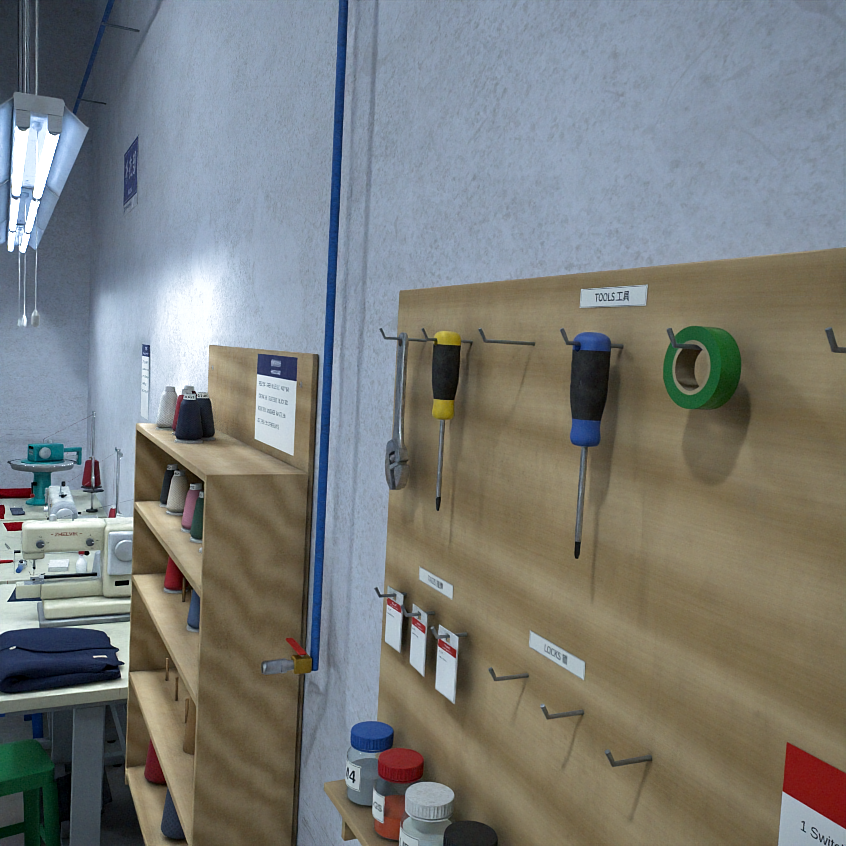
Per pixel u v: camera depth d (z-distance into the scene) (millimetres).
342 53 1424
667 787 751
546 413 923
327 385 1471
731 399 689
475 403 1062
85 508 5043
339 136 1436
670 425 751
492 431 1024
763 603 658
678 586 740
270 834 1689
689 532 729
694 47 755
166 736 2071
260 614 1635
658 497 764
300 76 1765
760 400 663
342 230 1537
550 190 951
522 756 958
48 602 3040
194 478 2475
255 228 2072
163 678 2418
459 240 1140
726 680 691
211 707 1614
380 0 1391
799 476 630
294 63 1803
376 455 1385
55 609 3006
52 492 4190
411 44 1283
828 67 633
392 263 1336
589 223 886
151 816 2236
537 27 979
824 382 612
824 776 609
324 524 1495
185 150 2886
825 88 635
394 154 1334
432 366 1061
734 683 683
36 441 6012
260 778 1668
